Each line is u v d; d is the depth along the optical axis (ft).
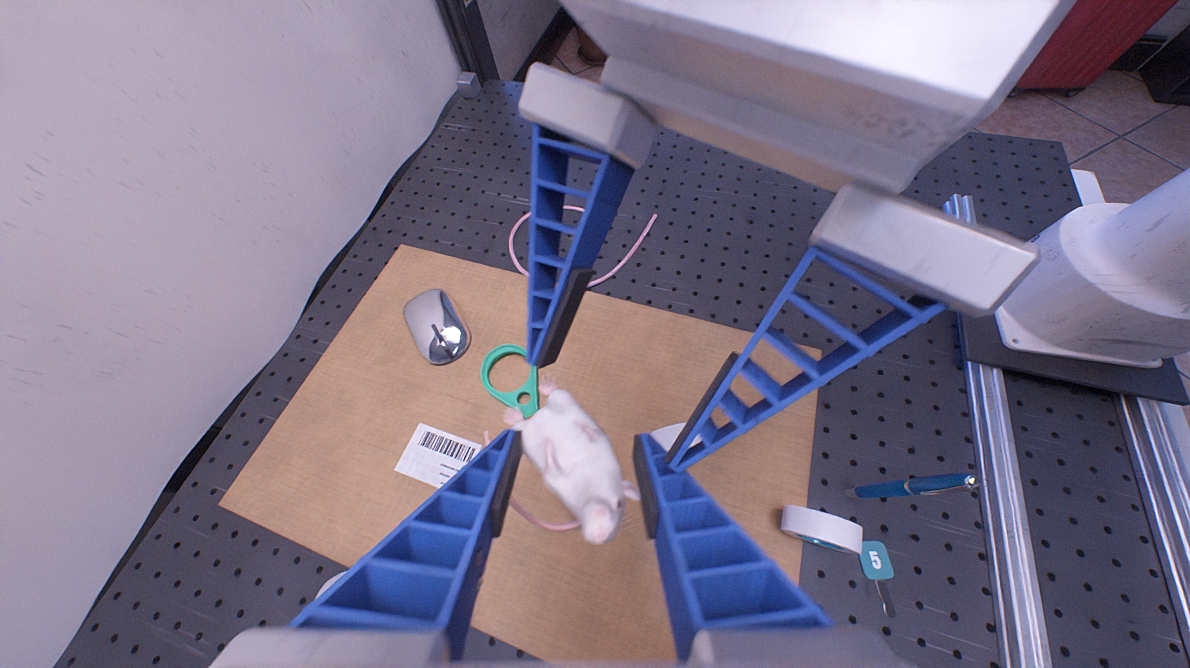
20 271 0.862
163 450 1.235
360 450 1.256
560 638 0.994
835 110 0.177
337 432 1.289
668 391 1.274
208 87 1.119
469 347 1.401
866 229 0.205
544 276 0.349
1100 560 1.000
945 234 0.190
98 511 1.105
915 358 1.281
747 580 0.230
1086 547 1.014
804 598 0.210
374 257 1.648
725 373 0.273
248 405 1.372
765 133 0.217
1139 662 0.906
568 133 0.282
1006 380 1.227
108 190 0.970
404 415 1.300
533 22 6.213
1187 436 1.126
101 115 0.947
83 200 0.928
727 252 1.531
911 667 0.931
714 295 1.445
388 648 0.166
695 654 0.180
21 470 0.957
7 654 0.967
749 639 0.180
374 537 1.134
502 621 1.019
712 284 1.468
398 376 1.368
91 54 0.910
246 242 1.316
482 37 2.636
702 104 0.229
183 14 1.031
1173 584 0.953
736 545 0.258
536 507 1.141
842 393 1.245
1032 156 1.661
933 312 0.204
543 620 1.014
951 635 0.953
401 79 1.756
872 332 0.240
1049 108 5.565
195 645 1.053
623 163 0.296
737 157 1.771
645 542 1.080
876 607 0.989
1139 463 1.075
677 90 0.235
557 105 0.278
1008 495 1.034
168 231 1.098
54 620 1.043
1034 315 1.148
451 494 0.274
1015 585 0.936
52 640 1.042
